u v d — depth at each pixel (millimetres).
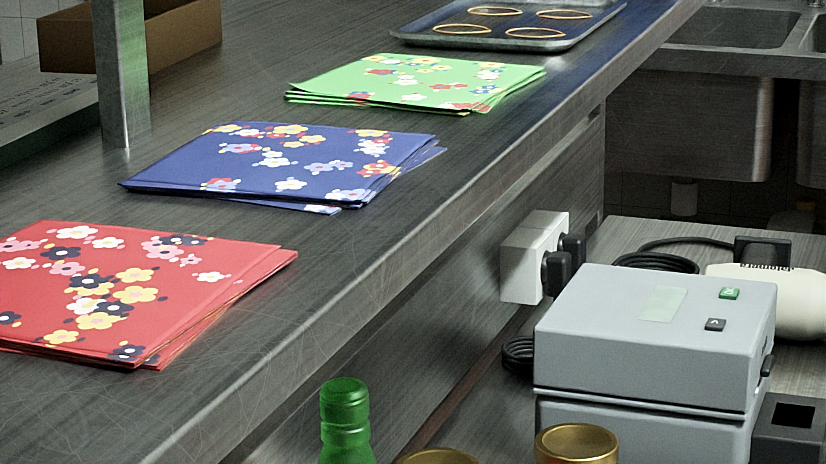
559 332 1259
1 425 476
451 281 1394
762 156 3105
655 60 3073
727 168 3136
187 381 509
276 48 1087
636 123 3179
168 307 566
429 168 764
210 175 744
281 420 1058
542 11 1187
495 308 1544
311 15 1222
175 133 848
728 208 3833
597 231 1950
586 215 1904
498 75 958
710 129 3121
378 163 758
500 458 1329
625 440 1267
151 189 730
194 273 603
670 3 1248
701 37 3582
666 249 1874
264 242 654
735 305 1303
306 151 784
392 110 890
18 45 4518
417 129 844
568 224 1815
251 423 520
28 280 598
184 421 478
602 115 1941
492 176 772
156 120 879
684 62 3051
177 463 470
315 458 1117
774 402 1326
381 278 631
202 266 611
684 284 1358
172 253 628
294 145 797
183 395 498
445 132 836
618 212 3951
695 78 3097
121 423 477
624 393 1254
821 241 1889
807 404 1320
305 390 1108
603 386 1259
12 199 727
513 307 1610
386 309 1266
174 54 1039
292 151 785
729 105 3088
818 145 3044
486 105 893
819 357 1528
